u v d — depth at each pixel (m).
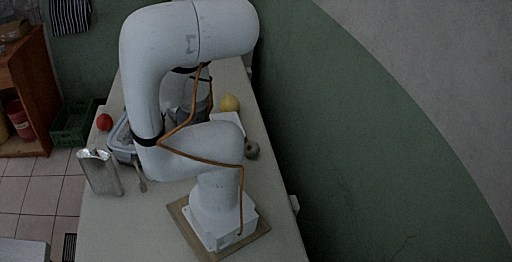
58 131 1.638
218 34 0.295
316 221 0.927
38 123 1.506
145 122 0.322
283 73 1.176
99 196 0.627
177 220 0.612
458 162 0.366
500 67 0.268
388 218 0.552
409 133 0.485
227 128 0.440
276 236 0.631
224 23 0.293
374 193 0.606
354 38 0.640
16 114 1.392
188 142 0.410
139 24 0.257
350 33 0.655
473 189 0.333
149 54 0.270
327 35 0.773
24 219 1.268
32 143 1.607
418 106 0.455
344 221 0.743
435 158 0.419
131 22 0.258
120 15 1.616
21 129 1.494
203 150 0.416
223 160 0.438
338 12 0.696
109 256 0.522
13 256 0.435
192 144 0.410
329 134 0.816
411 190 0.482
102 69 1.859
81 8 1.407
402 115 0.502
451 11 0.339
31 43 1.320
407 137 0.492
